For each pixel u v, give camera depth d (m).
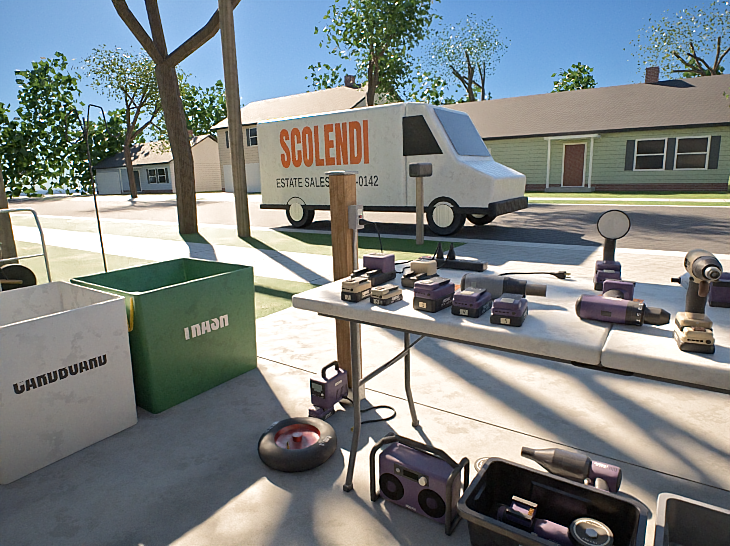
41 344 1.745
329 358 2.832
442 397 2.294
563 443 1.869
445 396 2.303
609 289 1.235
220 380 2.508
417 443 1.494
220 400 2.334
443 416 2.115
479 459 1.758
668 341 0.985
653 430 1.932
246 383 2.521
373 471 1.538
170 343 2.220
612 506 1.328
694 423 1.969
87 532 1.460
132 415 2.100
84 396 1.907
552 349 1.024
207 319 2.384
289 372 2.647
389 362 1.727
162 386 2.212
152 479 1.722
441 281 1.278
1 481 1.694
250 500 1.597
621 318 1.083
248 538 1.425
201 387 2.407
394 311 1.271
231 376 2.570
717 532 1.265
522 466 1.486
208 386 2.445
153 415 2.200
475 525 1.308
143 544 1.408
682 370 0.883
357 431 1.637
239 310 2.557
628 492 1.566
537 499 1.450
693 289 0.933
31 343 1.716
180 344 2.267
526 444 1.873
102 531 1.464
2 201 4.759
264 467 1.780
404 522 1.474
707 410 2.069
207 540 1.420
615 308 1.088
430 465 1.475
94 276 2.536
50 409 1.801
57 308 2.389
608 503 1.334
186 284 2.252
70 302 2.343
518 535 1.206
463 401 2.246
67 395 1.849
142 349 2.120
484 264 1.725
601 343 0.997
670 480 1.615
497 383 2.424
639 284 1.472
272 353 2.941
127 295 2.083
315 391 2.110
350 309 1.345
